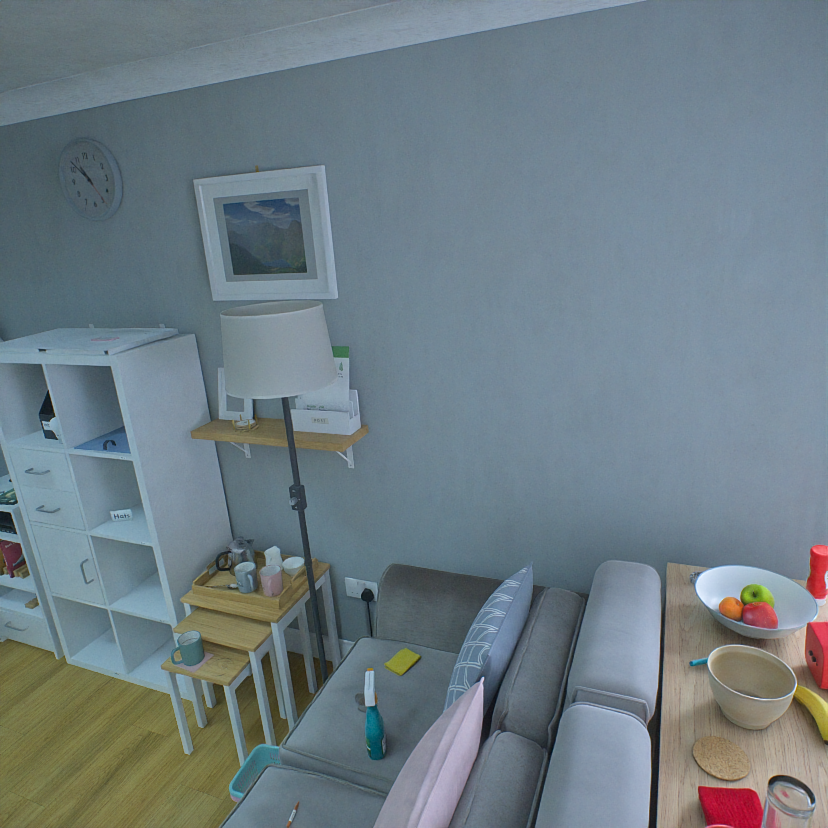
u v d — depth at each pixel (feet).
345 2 5.406
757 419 5.686
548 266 5.975
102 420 8.057
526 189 5.829
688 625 5.065
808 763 3.759
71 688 8.650
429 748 4.055
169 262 7.731
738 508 6.005
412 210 6.318
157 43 6.139
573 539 6.793
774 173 5.044
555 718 4.467
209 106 6.831
